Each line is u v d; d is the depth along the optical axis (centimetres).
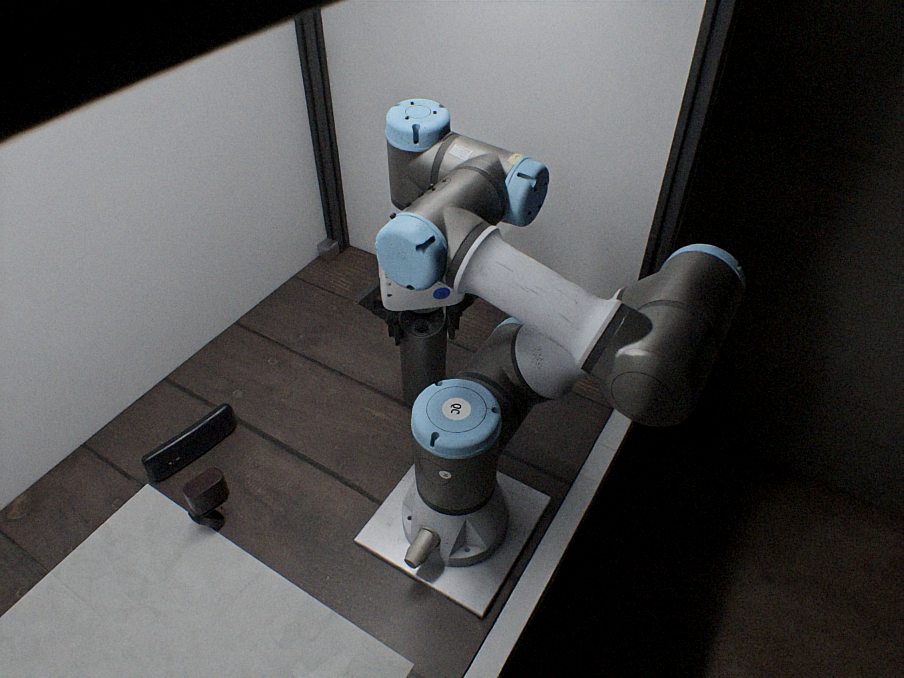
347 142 103.8
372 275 112.8
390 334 81.1
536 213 60.3
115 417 89.0
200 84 81.1
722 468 171.7
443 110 59.7
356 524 77.1
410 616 68.9
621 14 69.6
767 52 113.9
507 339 68.6
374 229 113.2
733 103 122.5
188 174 84.9
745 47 115.3
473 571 71.8
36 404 77.1
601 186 84.1
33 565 72.4
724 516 160.9
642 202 82.3
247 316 104.8
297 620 68.4
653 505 163.4
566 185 86.9
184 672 64.2
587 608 143.8
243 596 70.3
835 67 109.6
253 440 86.3
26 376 74.6
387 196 106.5
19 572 71.7
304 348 99.3
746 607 143.4
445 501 66.2
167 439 86.3
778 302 143.3
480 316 105.0
